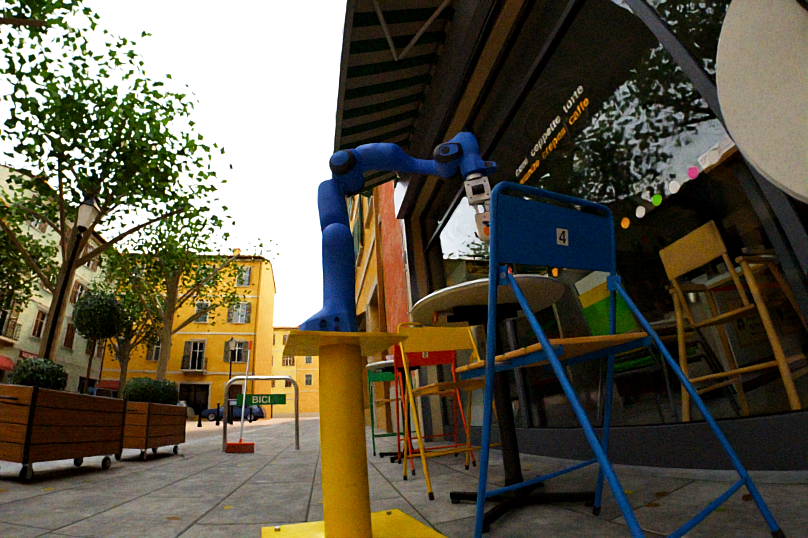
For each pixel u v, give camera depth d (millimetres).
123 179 8340
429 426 3491
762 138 468
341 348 987
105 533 732
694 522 380
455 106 2880
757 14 444
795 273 811
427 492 1349
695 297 2825
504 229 725
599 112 3490
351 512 801
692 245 1232
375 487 1521
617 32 2580
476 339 3649
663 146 4056
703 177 4771
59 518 767
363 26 2347
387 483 1595
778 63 424
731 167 1018
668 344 1569
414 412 1462
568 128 3725
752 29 459
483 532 818
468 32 2218
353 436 894
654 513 701
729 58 513
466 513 1011
